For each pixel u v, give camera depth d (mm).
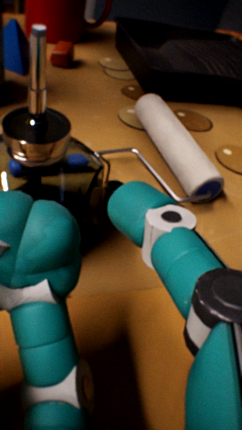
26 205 80
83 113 283
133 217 101
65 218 82
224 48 433
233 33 522
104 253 186
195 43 435
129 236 105
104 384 122
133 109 307
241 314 62
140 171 244
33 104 127
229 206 239
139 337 139
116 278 177
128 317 144
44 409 77
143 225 98
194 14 2022
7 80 298
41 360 82
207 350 57
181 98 335
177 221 93
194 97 338
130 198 104
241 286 69
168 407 121
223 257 203
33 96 124
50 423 74
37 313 83
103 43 417
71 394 81
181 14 2001
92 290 168
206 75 311
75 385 82
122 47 381
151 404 121
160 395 124
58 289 86
